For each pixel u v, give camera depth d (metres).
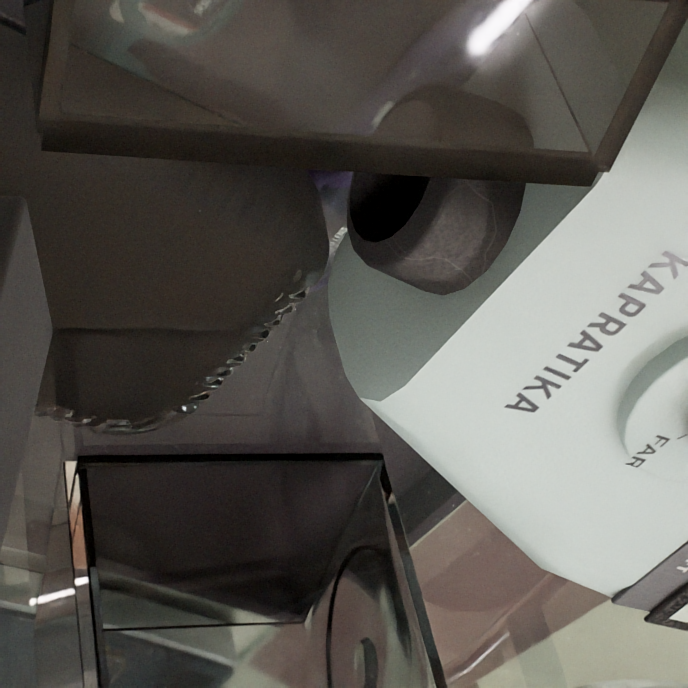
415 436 0.272
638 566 0.307
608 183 0.230
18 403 0.081
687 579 0.314
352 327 0.277
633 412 0.263
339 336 0.280
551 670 2.467
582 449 0.276
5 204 0.080
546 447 0.274
